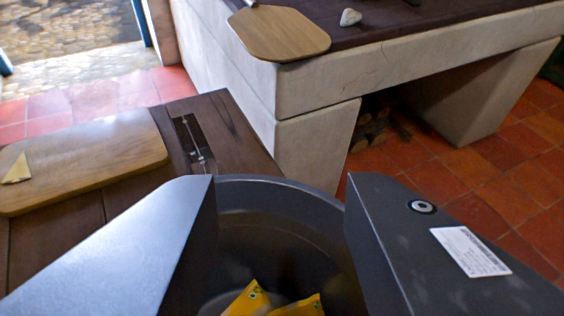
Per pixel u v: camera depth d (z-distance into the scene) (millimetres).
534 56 1441
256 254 428
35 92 1991
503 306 60
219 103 793
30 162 618
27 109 1880
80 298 63
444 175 1672
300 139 1046
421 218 87
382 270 76
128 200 590
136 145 661
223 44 1174
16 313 60
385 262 73
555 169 1737
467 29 1059
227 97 810
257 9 940
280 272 449
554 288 64
